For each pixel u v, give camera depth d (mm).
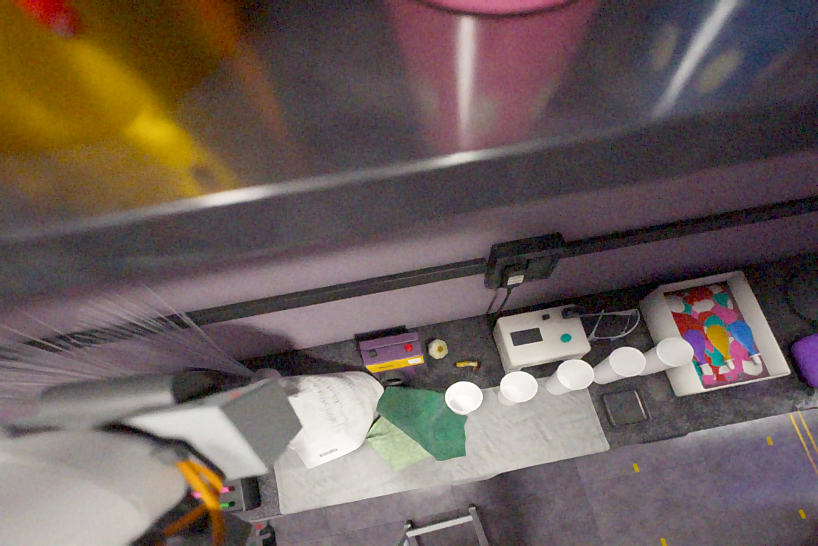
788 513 1359
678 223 399
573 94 83
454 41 87
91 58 71
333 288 390
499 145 81
